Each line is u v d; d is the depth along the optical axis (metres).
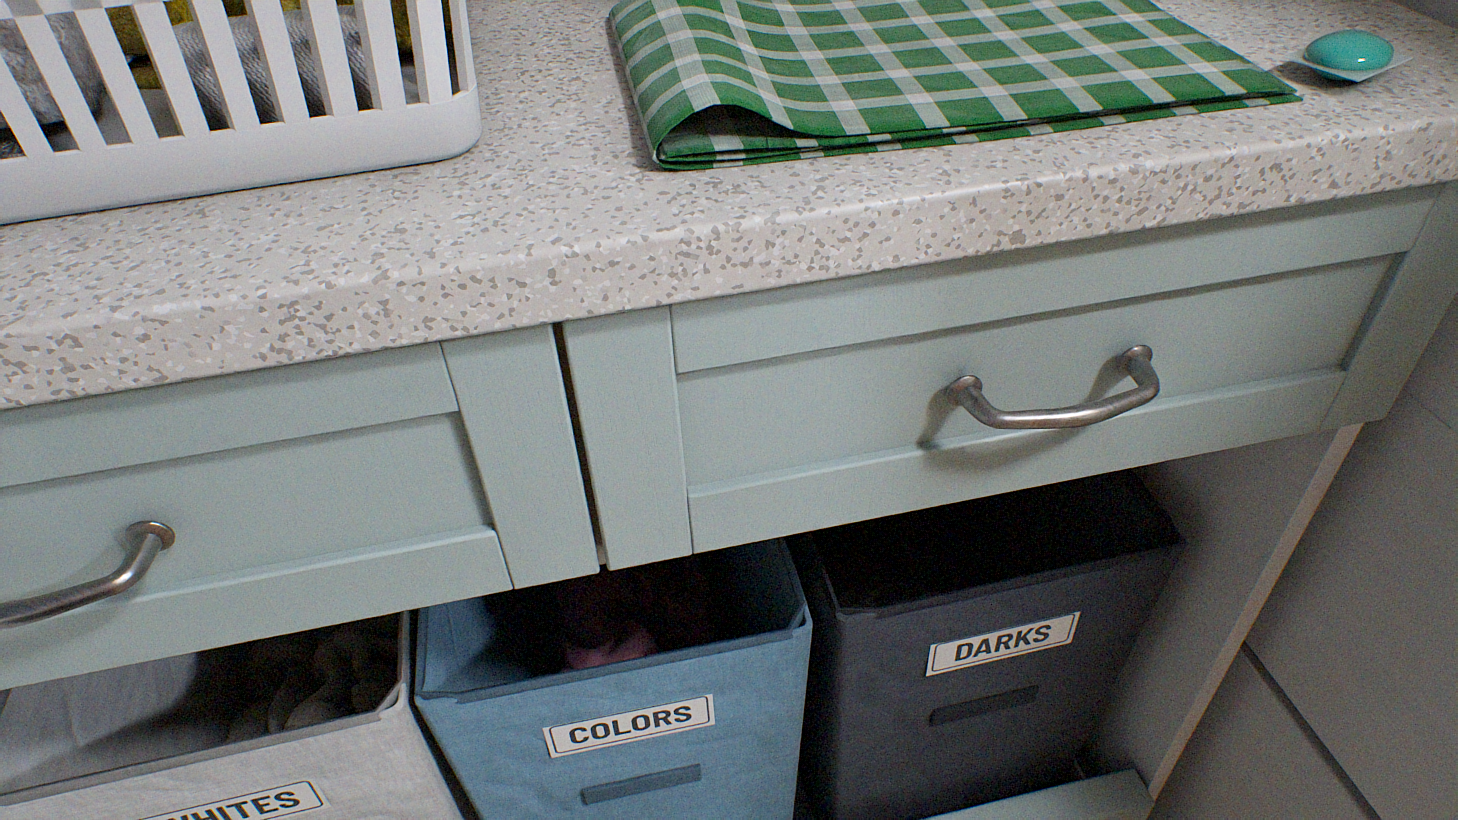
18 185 0.383
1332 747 0.754
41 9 0.342
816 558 0.736
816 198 0.389
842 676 0.748
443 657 0.746
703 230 0.376
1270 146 0.412
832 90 0.454
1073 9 0.525
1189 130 0.424
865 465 0.503
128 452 0.396
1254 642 0.827
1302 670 0.773
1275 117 0.430
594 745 0.731
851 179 0.400
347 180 0.416
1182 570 0.806
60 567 0.436
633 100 0.471
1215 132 0.421
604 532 0.491
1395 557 0.659
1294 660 0.780
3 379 0.350
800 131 0.411
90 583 0.400
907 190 0.391
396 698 0.662
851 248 0.396
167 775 0.636
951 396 0.479
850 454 0.505
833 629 0.718
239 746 0.634
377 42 0.380
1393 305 0.514
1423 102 0.437
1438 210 0.474
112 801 0.641
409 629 0.714
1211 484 0.748
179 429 0.394
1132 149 0.412
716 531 0.510
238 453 0.417
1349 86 0.453
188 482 0.421
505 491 0.457
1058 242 0.420
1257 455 0.690
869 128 0.419
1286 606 0.779
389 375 0.400
